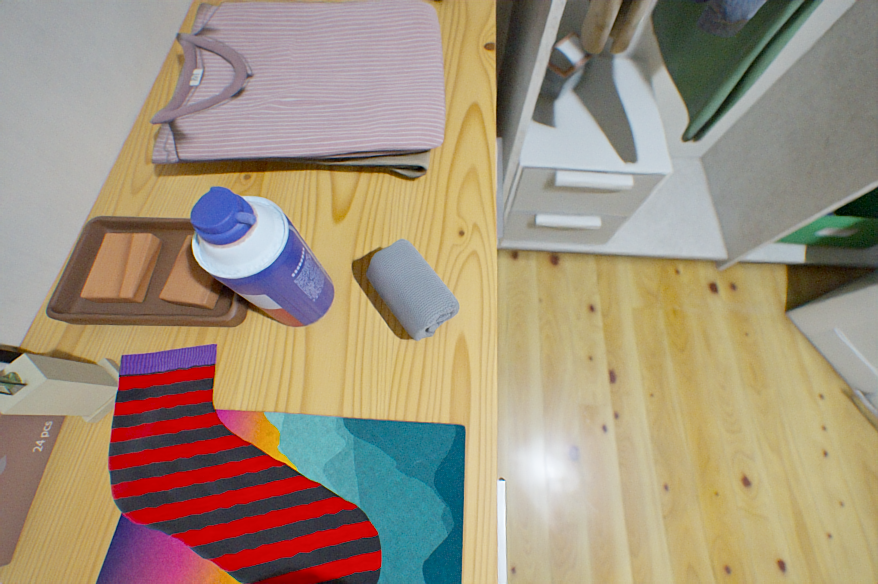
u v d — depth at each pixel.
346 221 0.379
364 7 0.437
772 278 1.259
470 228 0.379
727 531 0.972
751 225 1.133
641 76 0.992
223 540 0.268
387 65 0.410
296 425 0.301
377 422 0.303
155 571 0.262
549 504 0.986
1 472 0.260
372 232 0.375
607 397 1.096
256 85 0.396
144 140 0.414
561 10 0.514
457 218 0.383
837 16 0.923
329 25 0.429
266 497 0.279
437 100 0.384
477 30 0.499
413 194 0.394
